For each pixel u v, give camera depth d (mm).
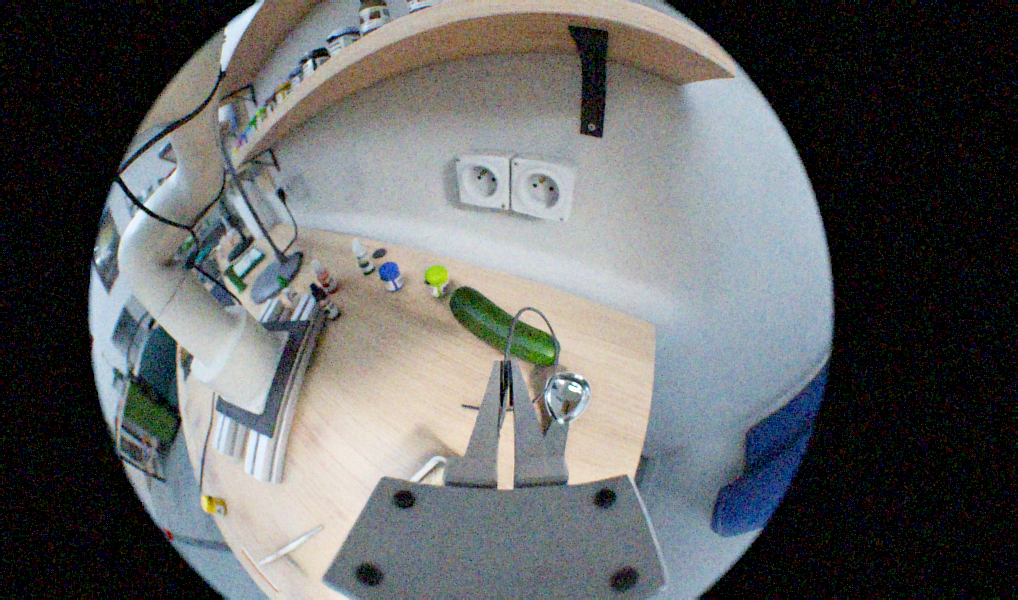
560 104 151
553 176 190
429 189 325
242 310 211
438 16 51
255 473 149
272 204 680
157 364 509
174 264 98
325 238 542
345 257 459
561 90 138
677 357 286
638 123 121
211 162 72
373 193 387
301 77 121
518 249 332
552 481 54
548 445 195
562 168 180
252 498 149
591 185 205
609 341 267
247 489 157
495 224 319
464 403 243
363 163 337
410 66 149
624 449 179
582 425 208
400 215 402
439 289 332
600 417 209
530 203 229
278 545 111
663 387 354
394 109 230
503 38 81
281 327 285
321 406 250
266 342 231
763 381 144
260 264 538
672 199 154
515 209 245
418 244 442
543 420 219
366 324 330
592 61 72
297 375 265
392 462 205
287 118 181
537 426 85
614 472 166
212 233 1229
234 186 825
